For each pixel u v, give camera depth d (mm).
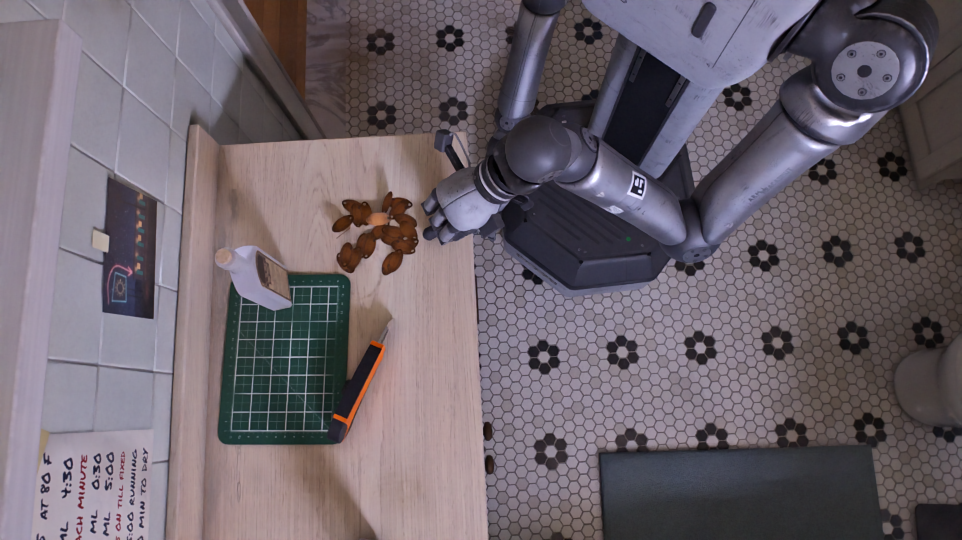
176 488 752
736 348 1735
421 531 806
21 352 313
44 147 339
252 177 919
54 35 354
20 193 332
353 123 1895
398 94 1917
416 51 1951
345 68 1938
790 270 1786
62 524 566
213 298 878
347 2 1993
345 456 828
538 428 1689
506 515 1637
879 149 1871
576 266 1542
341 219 902
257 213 906
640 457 1655
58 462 566
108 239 662
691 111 1203
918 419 1665
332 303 872
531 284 1779
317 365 853
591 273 1558
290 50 1954
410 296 877
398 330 866
